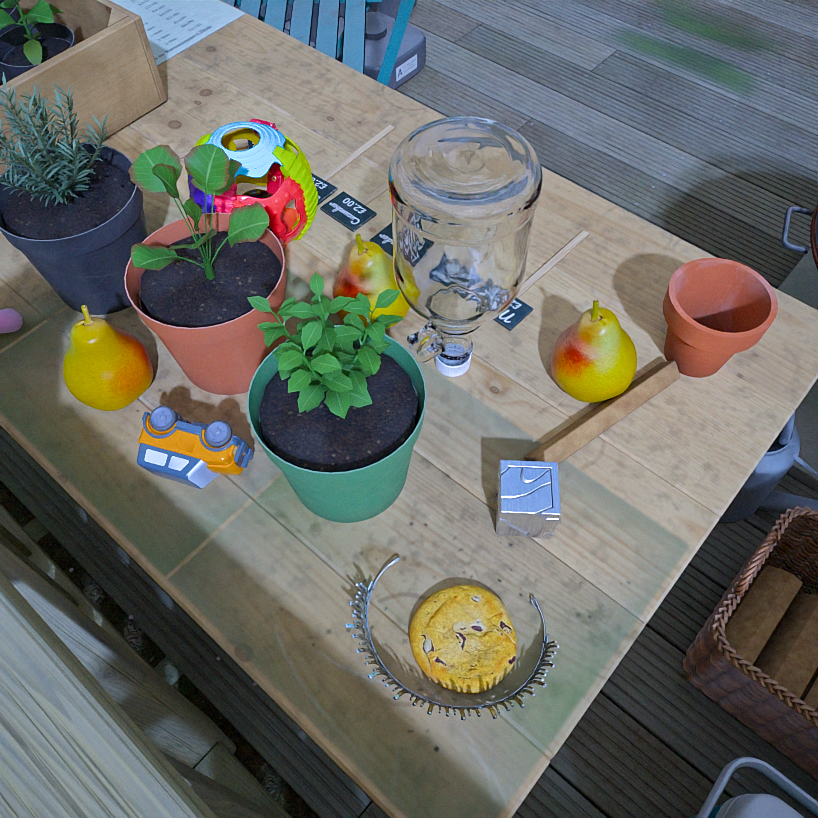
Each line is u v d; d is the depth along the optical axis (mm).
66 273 669
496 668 529
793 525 1205
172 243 644
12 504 1446
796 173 1918
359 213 796
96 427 658
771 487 1283
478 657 534
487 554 589
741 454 637
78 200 671
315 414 543
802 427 1451
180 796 340
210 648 1261
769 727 1125
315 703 528
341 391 484
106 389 633
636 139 1996
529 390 678
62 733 351
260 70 955
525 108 2079
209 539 598
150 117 903
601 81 2141
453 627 544
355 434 532
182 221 640
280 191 689
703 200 1862
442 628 543
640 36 2265
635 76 2154
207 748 1057
